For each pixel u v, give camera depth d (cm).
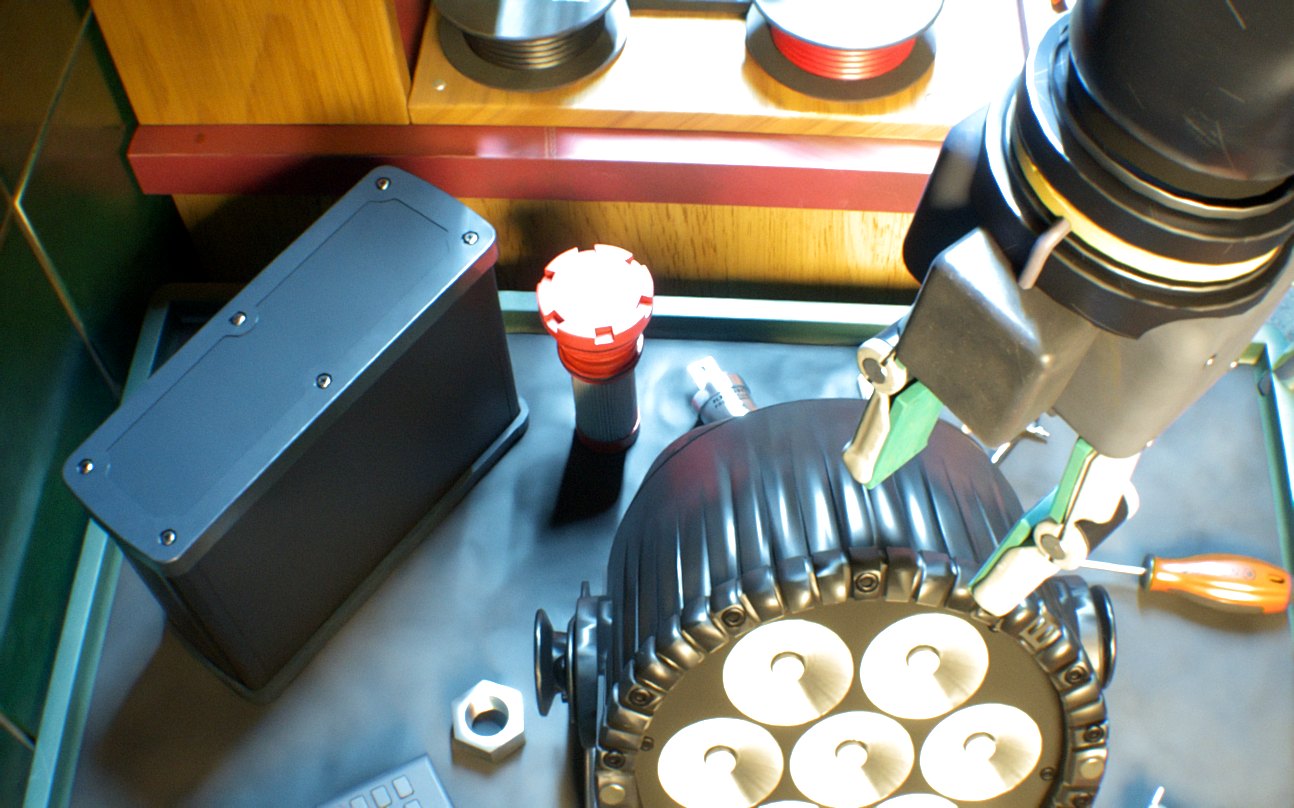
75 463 58.0
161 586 60.9
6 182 64.6
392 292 62.0
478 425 71.9
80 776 66.4
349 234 63.7
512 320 78.7
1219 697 67.1
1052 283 29.0
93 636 69.9
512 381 72.5
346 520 66.0
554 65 76.4
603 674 50.8
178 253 87.0
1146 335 28.9
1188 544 71.3
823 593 44.2
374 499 67.2
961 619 46.2
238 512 57.5
